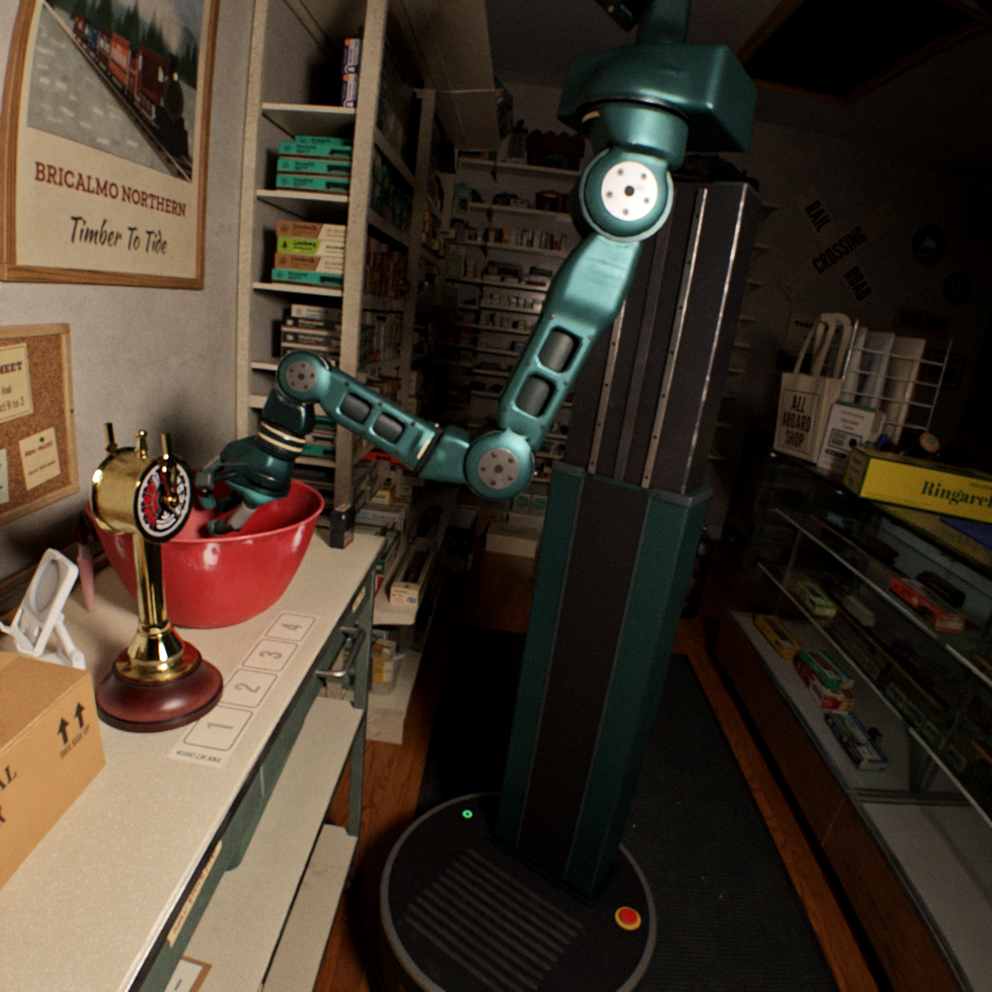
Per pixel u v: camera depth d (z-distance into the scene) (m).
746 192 0.740
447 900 1.075
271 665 0.692
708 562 2.843
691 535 0.910
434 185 2.497
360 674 1.172
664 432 0.864
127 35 0.851
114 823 0.451
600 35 2.620
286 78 1.492
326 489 1.628
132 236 0.992
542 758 1.108
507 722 1.997
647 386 0.866
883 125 3.004
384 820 1.550
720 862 1.521
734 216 0.751
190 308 1.241
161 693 0.565
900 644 1.614
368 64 1.268
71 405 0.898
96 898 0.386
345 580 0.926
